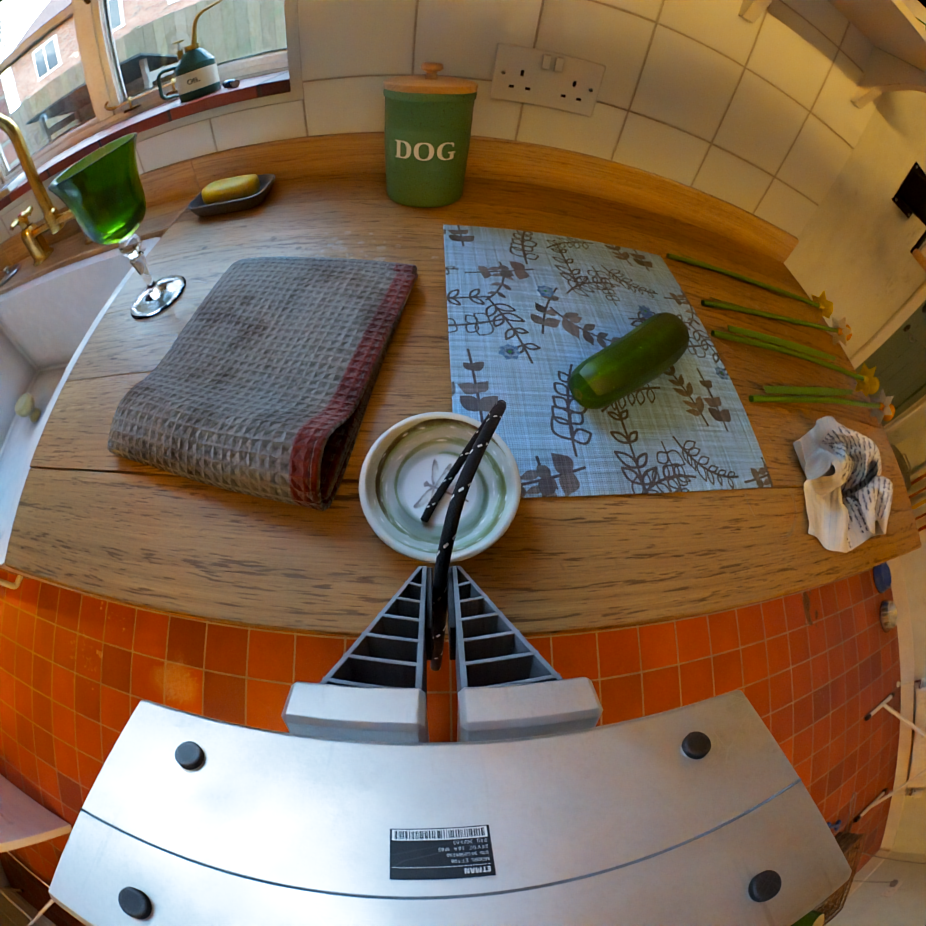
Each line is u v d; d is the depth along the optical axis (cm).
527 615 21.4
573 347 31.2
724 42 20.7
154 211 40.4
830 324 65.9
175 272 32.8
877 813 57.3
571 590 22.3
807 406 33.3
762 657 103.9
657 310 35.6
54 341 46.7
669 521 25.0
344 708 6.9
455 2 22.7
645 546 24.0
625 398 29.3
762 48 18.8
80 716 69.8
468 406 27.3
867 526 23.6
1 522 36.8
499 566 22.6
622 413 28.5
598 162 42.9
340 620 20.3
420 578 13.5
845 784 73.0
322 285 30.2
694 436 28.5
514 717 6.9
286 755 5.3
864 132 21.8
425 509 22.4
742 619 110.4
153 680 83.4
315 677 93.3
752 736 5.0
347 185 42.8
